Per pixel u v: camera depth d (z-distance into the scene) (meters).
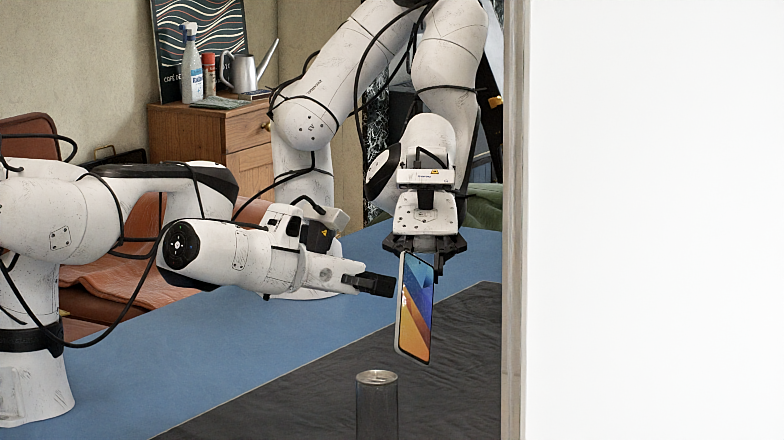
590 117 1.646
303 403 2.733
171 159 5.925
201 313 3.211
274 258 2.509
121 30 5.795
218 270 2.463
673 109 1.815
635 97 1.729
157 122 5.925
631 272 1.771
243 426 2.636
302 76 3.274
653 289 1.826
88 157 5.731
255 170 5.965
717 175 1.945
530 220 1.564
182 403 2.740
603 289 1.717
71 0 5.574
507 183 1.563
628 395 1.802
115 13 5.759
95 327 4.495
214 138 5.811
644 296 1.807
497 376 2.853
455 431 2.609
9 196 2.279
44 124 5.236
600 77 1.654
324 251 2.598
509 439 1.621
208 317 3.187
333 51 3.226
